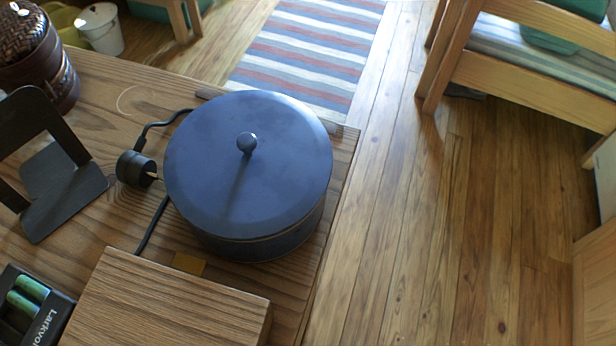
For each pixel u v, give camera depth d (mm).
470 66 1338
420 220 1330
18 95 324
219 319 289
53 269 374
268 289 374
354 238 1285
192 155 360
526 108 1658
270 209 332
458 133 1556
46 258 380
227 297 298
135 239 397
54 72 448
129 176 405
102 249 389
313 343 1099
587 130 1580
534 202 1385
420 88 1615
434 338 1114
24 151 455
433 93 1490
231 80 1674
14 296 330
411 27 1943
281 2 2017
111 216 411
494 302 1176
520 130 1582
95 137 470
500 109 1645
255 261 379
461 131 1563
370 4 2036
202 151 363
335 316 1143
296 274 383
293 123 386
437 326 1134
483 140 1541
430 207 1360
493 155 1500
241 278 379
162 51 1780
